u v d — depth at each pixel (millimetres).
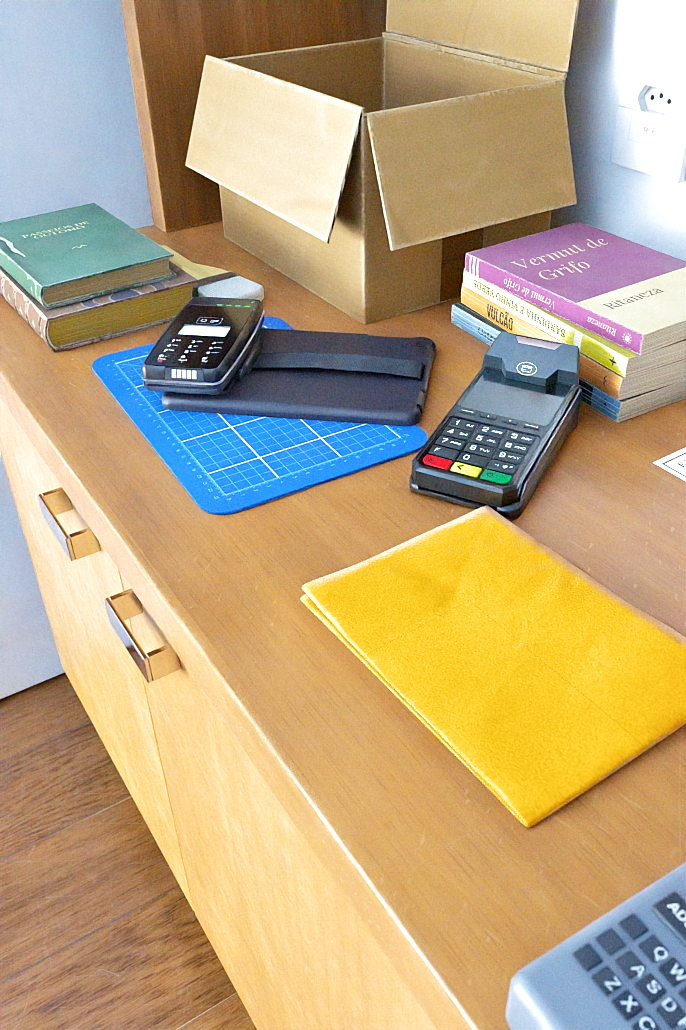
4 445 1059
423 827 412
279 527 595
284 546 578
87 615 954
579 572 534
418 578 532
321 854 437
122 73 1088
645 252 779
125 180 1153
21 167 1079
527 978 320
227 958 928
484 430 633
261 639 511
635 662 471
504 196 815
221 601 538
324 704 472
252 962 812
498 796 421
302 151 798
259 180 855
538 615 506
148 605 582
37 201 1108
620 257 771
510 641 494
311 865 535
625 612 504
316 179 783
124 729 1005
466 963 361
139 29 930
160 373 696
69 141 1094
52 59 1041
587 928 336
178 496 625
